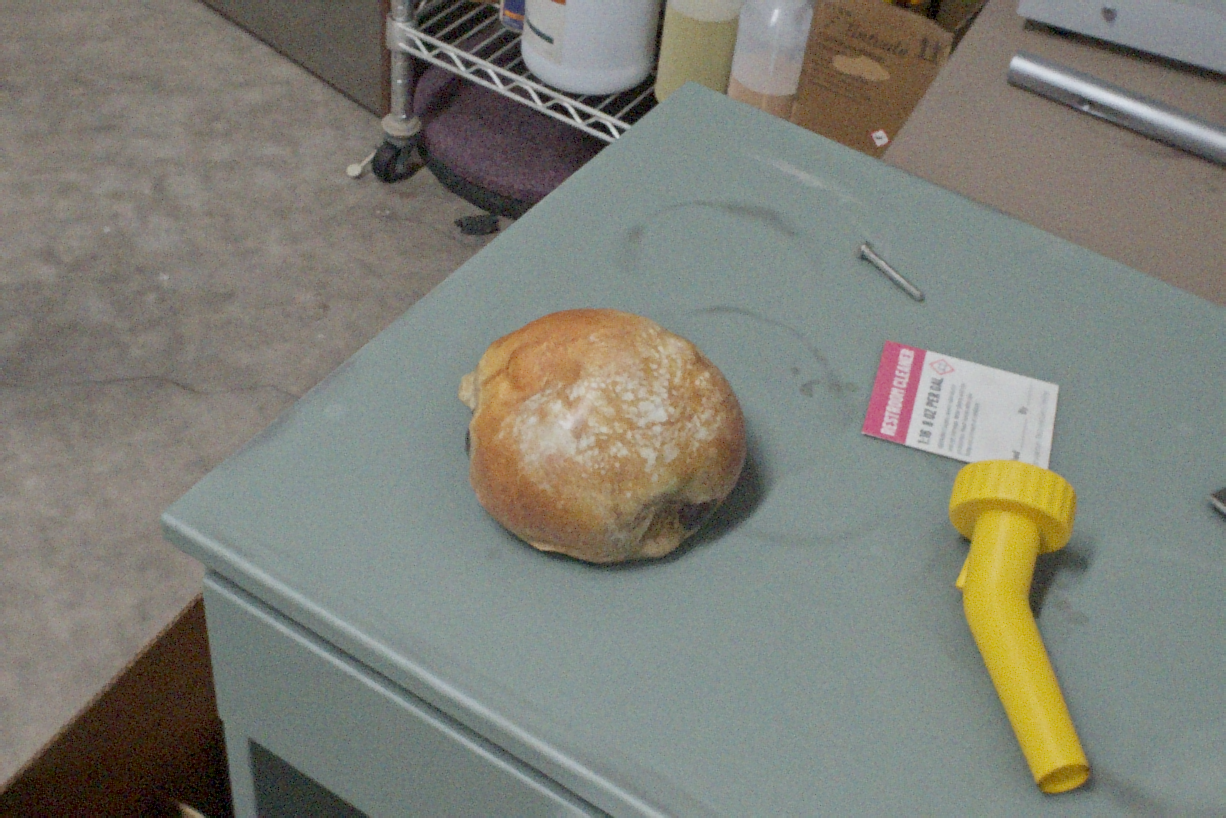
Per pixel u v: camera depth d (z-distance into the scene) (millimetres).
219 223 1941
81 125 2059
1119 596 571
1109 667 546
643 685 522
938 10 1678
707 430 545
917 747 515
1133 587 574
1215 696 542
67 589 1519
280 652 561
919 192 741
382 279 1895
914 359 651
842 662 537
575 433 528
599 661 527
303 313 1837
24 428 1664
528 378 550
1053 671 543
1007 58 1054
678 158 741
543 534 544
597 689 519
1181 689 543
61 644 1472
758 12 1661
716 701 520
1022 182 950
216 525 553
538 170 2000
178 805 1169
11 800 993
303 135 2090
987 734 521
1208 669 550
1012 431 625
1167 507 606
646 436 532
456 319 644
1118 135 999
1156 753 522
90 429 1672
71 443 1655
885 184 743
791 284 682
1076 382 653
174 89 2138
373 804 589
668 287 672
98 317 1798
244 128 2089
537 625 535
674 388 541
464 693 513
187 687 1156
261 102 2136
